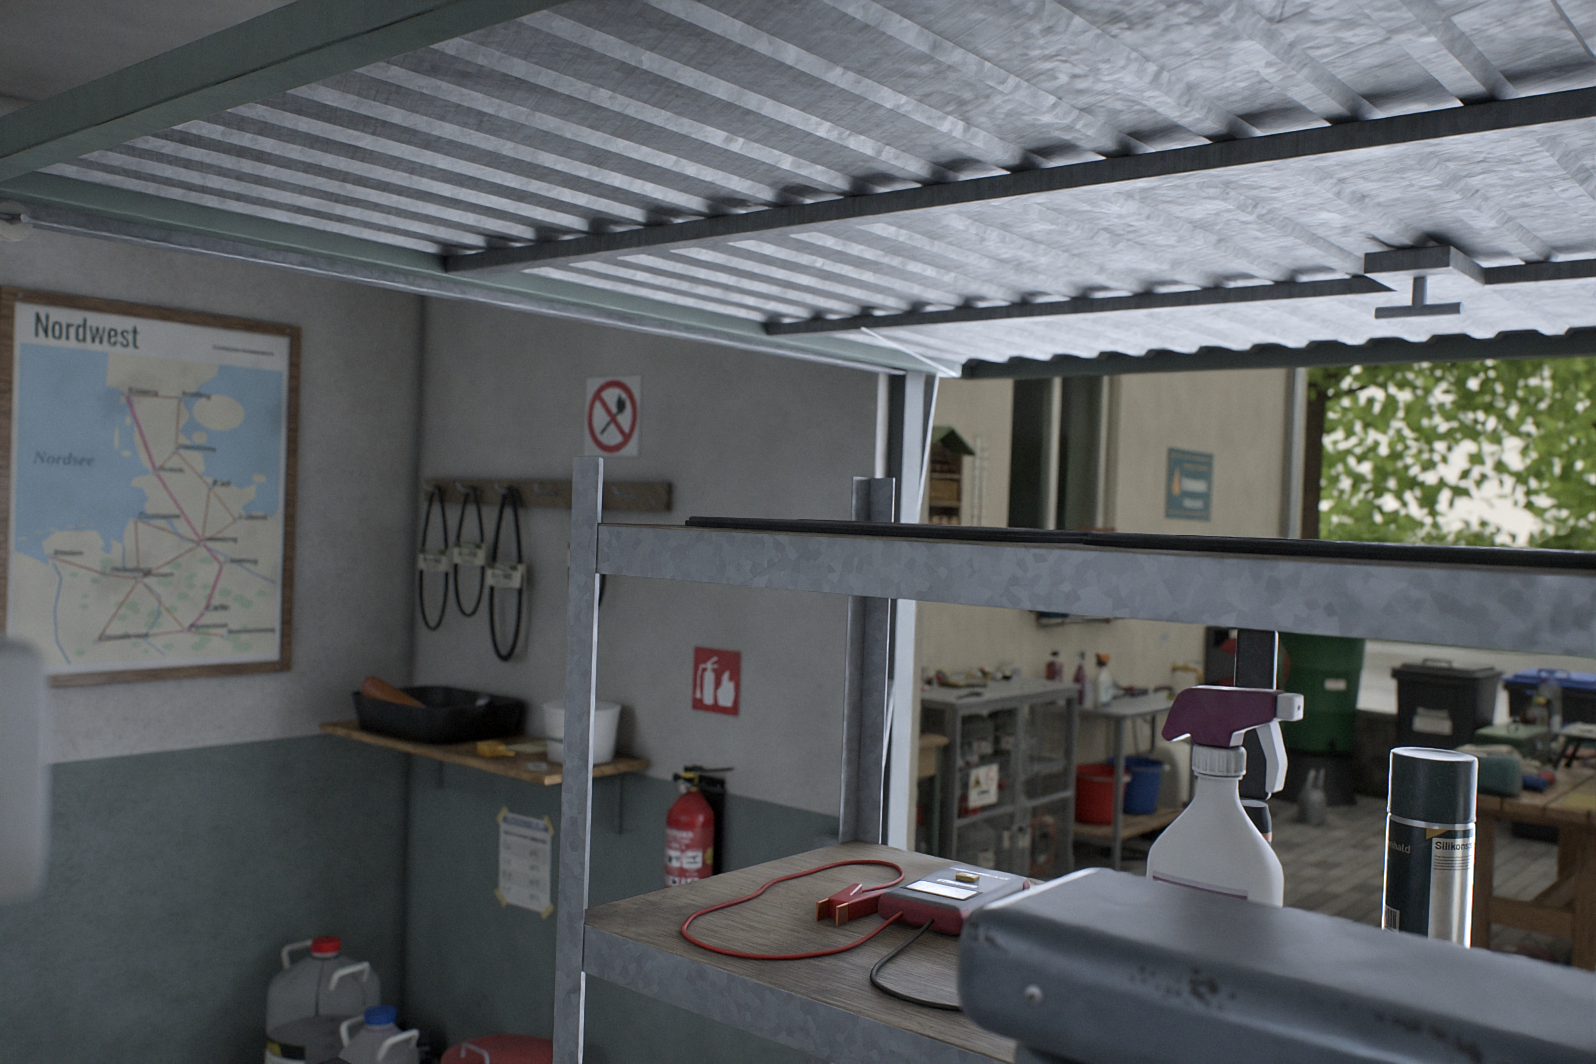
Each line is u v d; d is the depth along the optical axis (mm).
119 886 3391
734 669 3195
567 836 1258
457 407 3885
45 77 2969
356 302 3825
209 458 3513
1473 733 7908
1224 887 956
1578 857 4774
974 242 1785
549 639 3621
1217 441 8304
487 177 1507
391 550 3943
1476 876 4982
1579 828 4769
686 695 3298
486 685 3789
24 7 2537
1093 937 613
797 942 1210
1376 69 1071
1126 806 6964
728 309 2419
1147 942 603
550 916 3608
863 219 1515
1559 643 744
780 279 2057
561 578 3593
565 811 1260
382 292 3886
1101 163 1316
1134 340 2627
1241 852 956
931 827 5213
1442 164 1324
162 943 3479
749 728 3168
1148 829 6692
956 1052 989
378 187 1614
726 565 1137
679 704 3313
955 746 5243
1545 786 4911
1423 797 1096
